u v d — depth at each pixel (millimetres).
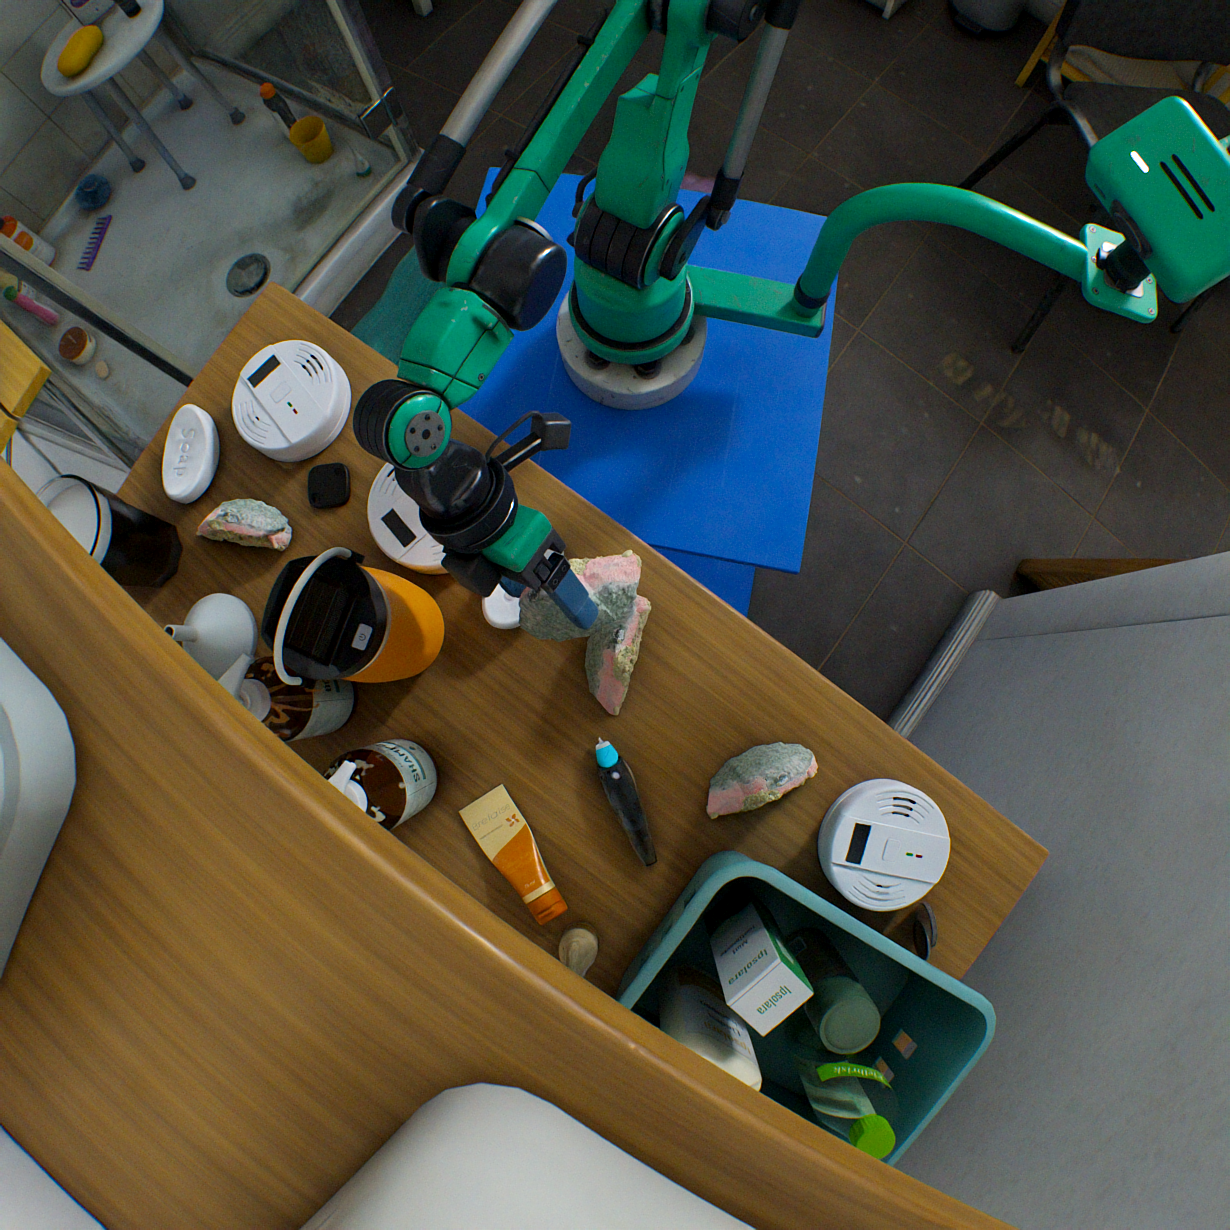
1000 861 601
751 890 603
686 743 618
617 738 620
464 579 435
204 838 184
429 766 594
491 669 627
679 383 680
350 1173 176
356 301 1515
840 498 1454
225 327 1428
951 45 1533
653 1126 175
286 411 609
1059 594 1066
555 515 634
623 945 607
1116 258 386
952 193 411
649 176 432
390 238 1513
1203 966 413
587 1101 176
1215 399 1446
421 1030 179
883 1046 558
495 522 407
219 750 186
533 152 343
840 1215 171
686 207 727
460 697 626
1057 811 731
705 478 705
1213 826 493
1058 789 756
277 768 187
